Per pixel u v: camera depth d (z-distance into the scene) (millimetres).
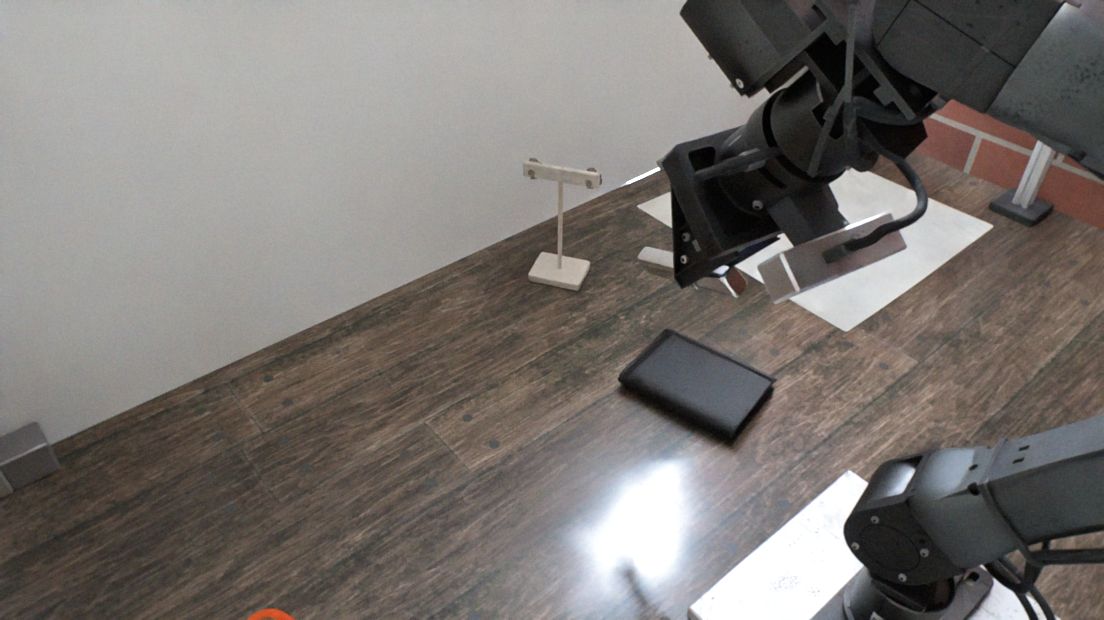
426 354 878
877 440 787
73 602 651
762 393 804
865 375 857
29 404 743
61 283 708
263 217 804
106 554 685
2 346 702
